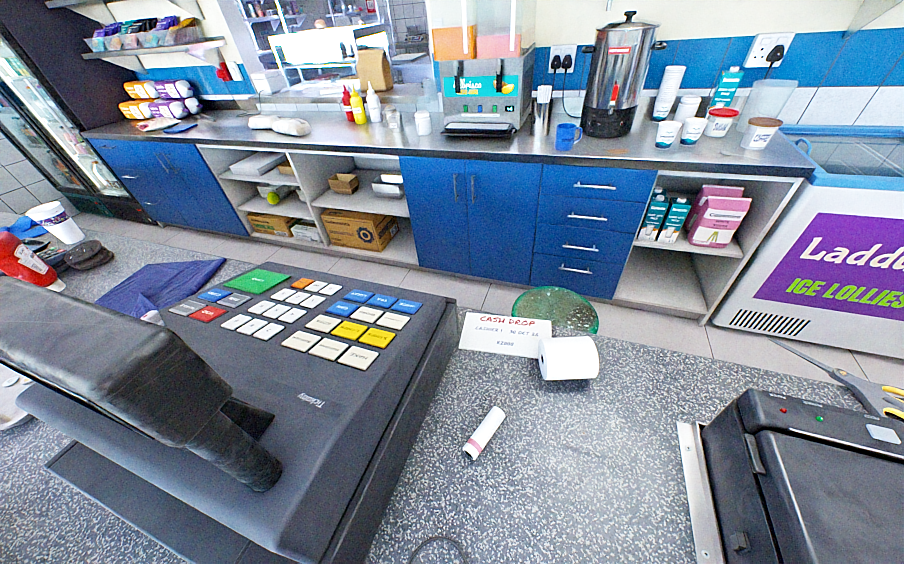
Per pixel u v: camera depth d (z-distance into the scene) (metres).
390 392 0.389
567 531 0.390
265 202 2.515
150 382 0.141
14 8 2.130
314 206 2.208
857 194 1.127
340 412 0.317
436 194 1.732
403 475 0.451
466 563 0.373
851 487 0.290
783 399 0.357
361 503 0.344
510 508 0.412
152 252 0.962
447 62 1.518
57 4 2.191
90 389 0.125
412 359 0.438
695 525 0.383
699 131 1.287
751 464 0.325
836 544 0.263
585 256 1.663
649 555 0.368
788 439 0.323
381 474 0.381
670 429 0.467
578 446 0.460
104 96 2.596
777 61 1.370
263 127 2.075
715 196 1.370
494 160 1.489
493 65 1.461
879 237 1.185
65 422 0.331
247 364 0.377
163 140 2.208
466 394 0.535
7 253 0.750
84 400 0.132
